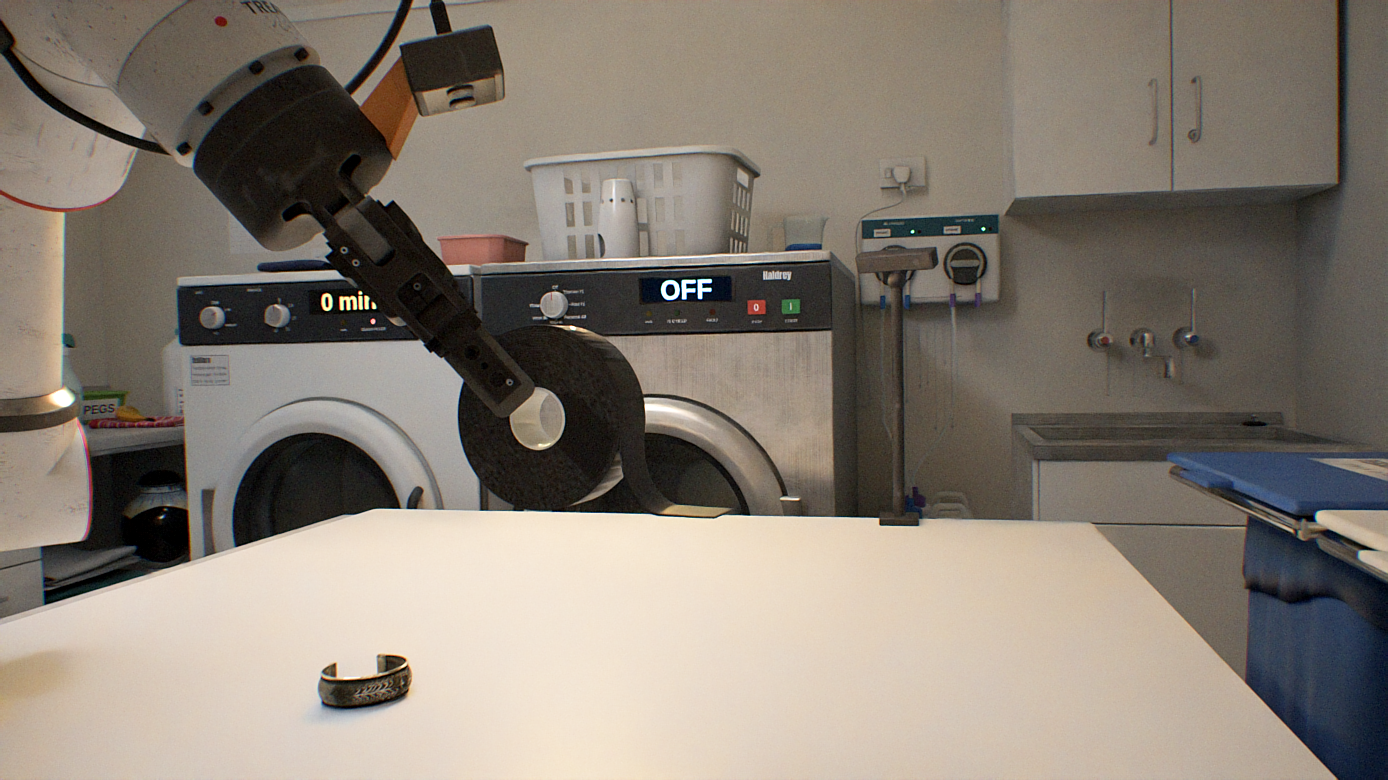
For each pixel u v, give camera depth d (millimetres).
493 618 1031
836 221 2579
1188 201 2277
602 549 1375
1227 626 1949
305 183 409
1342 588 997
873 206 2557
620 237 2005
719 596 1105
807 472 1855
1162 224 2406
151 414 3075
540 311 1950
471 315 424
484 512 1707
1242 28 2073
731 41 2616
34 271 802
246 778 649
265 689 823
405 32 2820
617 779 640
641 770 653
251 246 2965
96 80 444
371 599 1119
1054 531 1434
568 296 1935
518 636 965
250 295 2092
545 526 1561
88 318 3037
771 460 1871
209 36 401
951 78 2498
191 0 401
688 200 2068
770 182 2612
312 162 410
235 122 405
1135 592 1080
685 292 1882
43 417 823
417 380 2023
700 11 2630
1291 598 1089
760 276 1850
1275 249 2353
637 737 709
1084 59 2146
